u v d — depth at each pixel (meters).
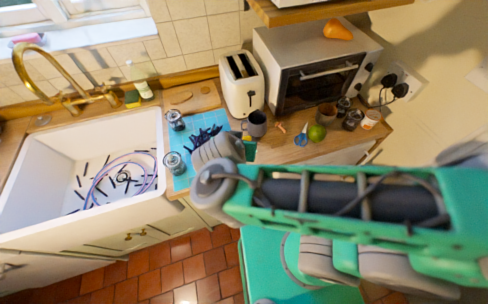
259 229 0.582
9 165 0.762
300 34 0.801
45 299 1.241
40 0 0.763
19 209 0.726
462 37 0.554
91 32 0.830
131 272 1.317
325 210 0.189
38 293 1.259
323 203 0.190
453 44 0.577
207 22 0.859
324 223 0.174
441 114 0.654
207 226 1.297
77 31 0.837
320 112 0.866
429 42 0.634
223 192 0.221
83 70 0.858
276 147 0.794
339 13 0.593
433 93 0.661
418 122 0.733
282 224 0.230
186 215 1.029
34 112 0.909
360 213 0.171
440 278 0.210
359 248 0.280
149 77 0.972
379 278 0.236
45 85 0.859
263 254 0.545
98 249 1.027
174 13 0.793
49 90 0.880
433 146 0.704
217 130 0.811
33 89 0.605
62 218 0.654
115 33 0.822
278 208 0.211
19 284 1.016
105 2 0.861
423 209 0.156
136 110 0.939
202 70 1.004
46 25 0.827
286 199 0.207
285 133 0.835
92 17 0.861
